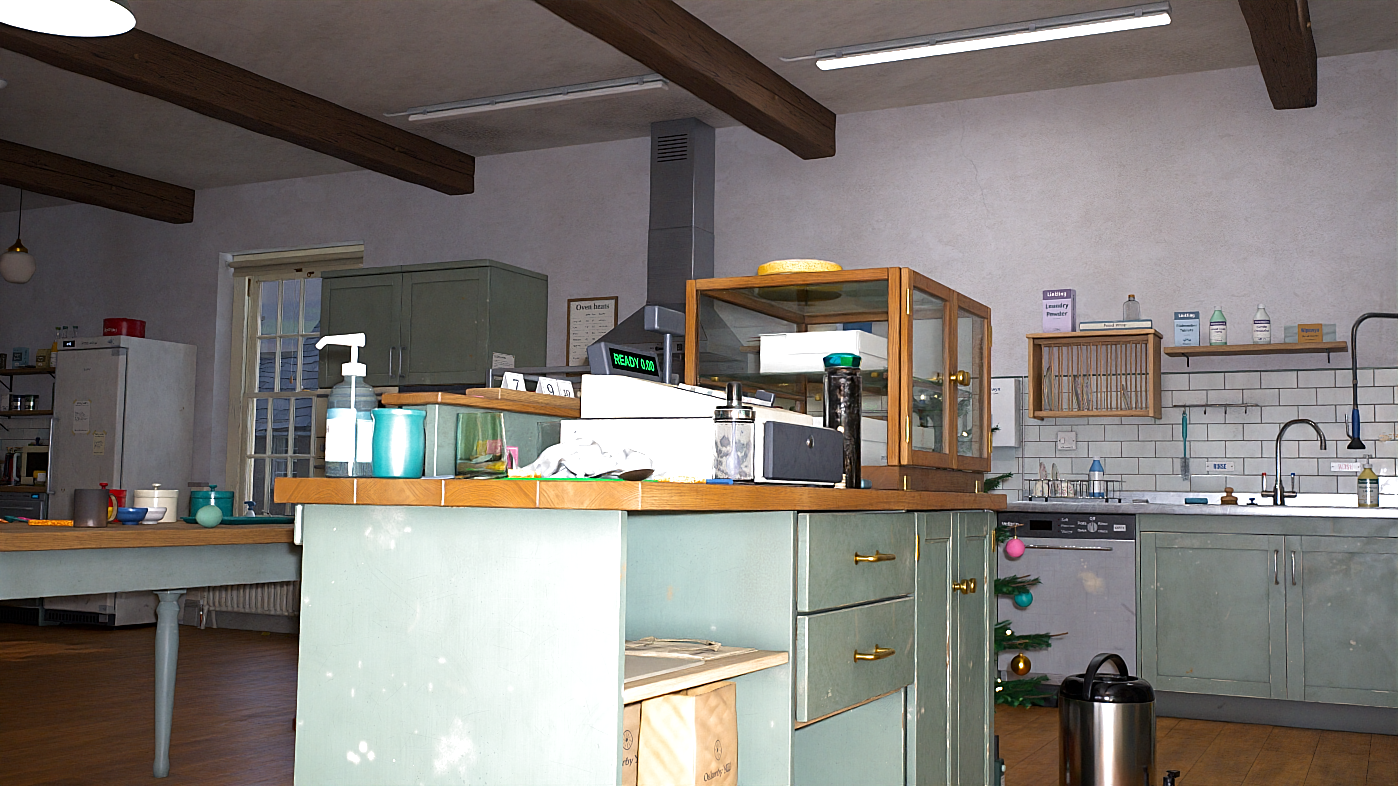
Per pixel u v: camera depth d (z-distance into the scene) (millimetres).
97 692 6094
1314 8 5704
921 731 2756
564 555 1783
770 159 7546
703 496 1861
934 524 2862
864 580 2481
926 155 7144
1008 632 3774
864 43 6231
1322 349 6087
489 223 8364
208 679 6567
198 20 6067
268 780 4306
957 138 7076
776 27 6038
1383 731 5516
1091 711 3579
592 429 2262
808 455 2269
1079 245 6754
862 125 7317
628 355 2363
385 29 6146
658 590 2349
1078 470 6664
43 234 10178
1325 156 6284
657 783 2040
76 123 7820
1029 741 5227
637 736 2205
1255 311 6368
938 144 7119
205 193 9462
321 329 8114
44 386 10046
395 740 1882
